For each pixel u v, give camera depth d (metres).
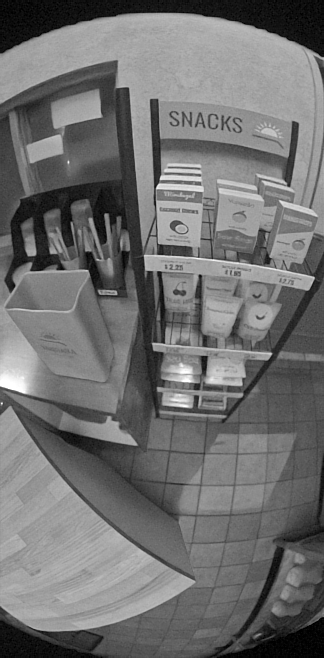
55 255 0.764
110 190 0.663
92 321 0.452
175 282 0.704
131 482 1.193
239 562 0.804
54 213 0.741
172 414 1.305
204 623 0.408
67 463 0.574
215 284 0.691
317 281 0.427
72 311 0.358
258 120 0.366
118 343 0.639
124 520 0.472
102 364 0.524
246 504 1.063
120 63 0.243
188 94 0.360
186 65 0.250
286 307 1.281
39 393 0.558
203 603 0.590
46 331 0.408
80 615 0.155
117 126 0.238
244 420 1.383
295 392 1.457
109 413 0.539
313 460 1.155
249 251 0.464
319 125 0.305
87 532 0.352
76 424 1.287
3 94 0.229
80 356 0.473
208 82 0.305
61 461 0.541
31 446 0.466
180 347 0.718
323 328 1.365
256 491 1.105
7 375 0.587
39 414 1.049
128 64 0.251
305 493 1.028
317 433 1.263
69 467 0.555
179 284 0.707
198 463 1.250
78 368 0.527
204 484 1.170
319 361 1.580
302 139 0.393
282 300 1.241
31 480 0.415
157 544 0.430
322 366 1.552
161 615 0.520
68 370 0.549
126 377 0.621
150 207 0.746
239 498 1.094
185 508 1.087
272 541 0.863
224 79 0.280
